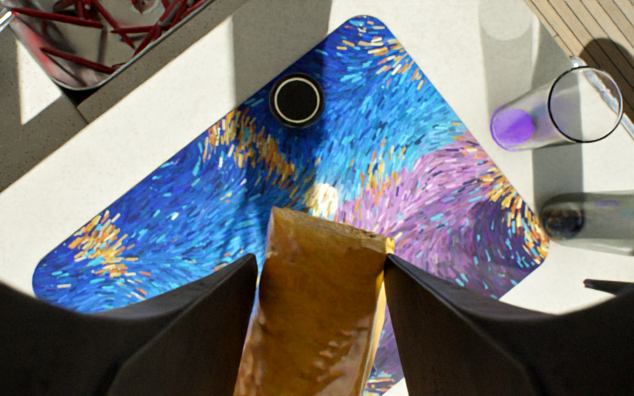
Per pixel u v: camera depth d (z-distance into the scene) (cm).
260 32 33.4
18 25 44.4
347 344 12.5
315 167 33.2
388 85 33.5
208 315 8.5
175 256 32.8
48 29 53.8
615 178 34.2
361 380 12.8
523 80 34.0
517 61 34.0
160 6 58.4
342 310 12.4
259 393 12.1
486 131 33.9
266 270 13.3
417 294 9.5
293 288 12.3
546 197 34.0
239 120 33.1
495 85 34.0
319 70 33.3
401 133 33.5
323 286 12.3
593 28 137.0
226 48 33.3
